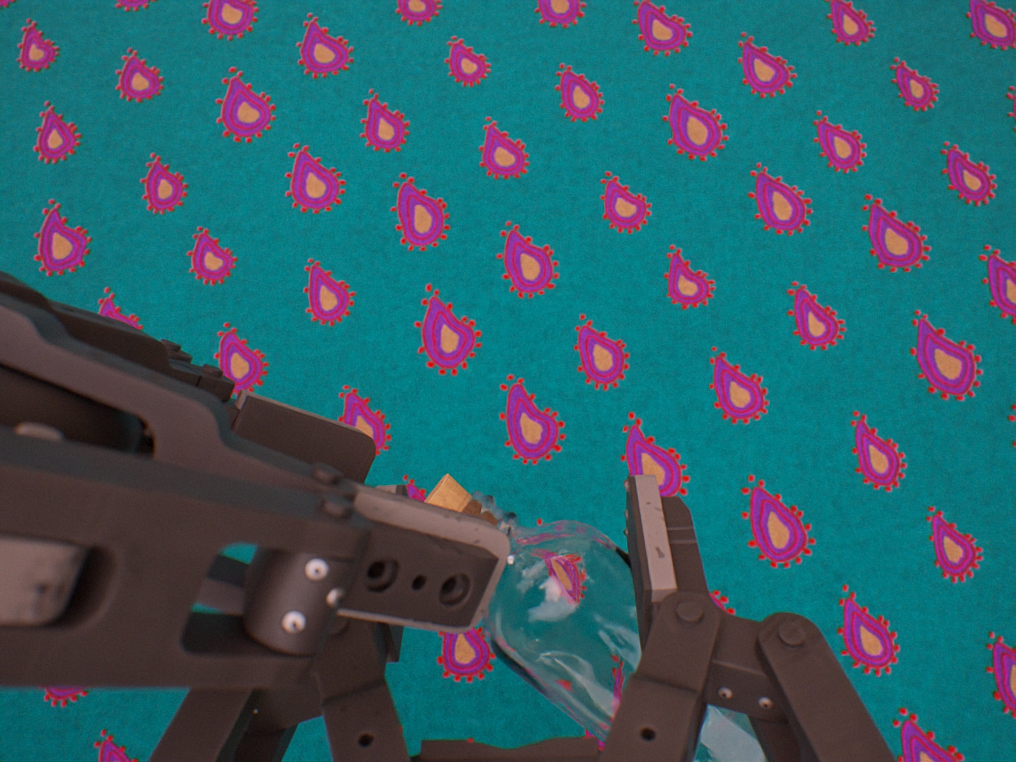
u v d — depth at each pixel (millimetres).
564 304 410
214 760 139
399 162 434
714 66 447
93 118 446
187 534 92
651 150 433
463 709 359
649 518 180
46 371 115
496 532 157
